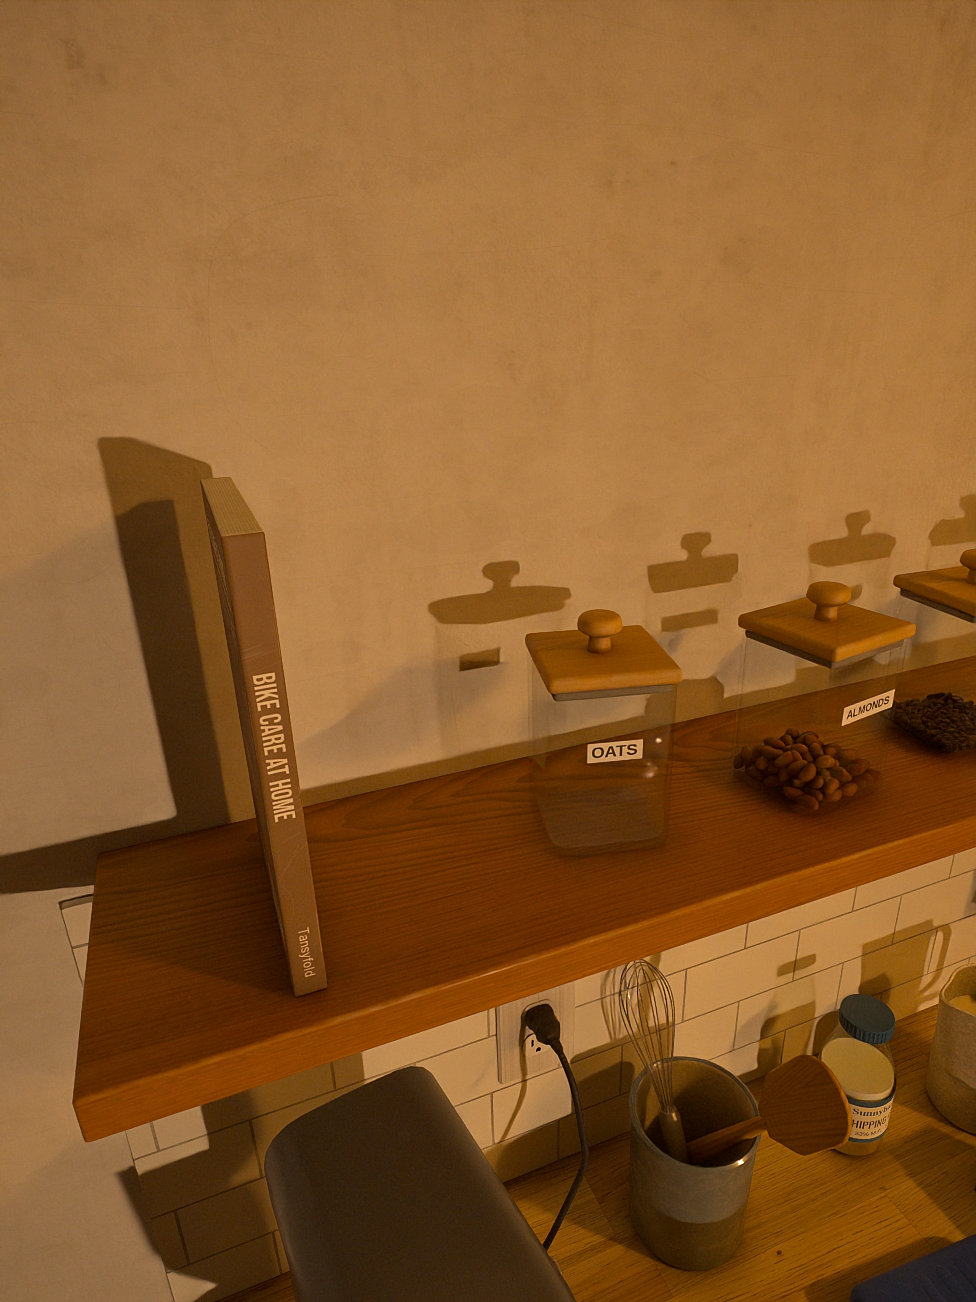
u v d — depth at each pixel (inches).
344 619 23.09
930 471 29.46
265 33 17.73
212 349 19.48
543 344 22.46
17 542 19.36
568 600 25.64
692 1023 34.87
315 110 18.57
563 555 25.01
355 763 24.83
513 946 18.70
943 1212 32.25
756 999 35.98
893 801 23.79
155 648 21.42
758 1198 32.99
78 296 18.13
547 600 25.36
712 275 23.63
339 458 21.48
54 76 16.68
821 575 29.24
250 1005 17.29
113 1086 15.52
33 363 18.25
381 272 20.28
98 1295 28.35
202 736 22.73
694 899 20.02
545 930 19.16
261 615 14.27
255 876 21.42
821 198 24.07
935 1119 35.98
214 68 17.61
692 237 23.00
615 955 19.35
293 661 22.96
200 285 18.93
